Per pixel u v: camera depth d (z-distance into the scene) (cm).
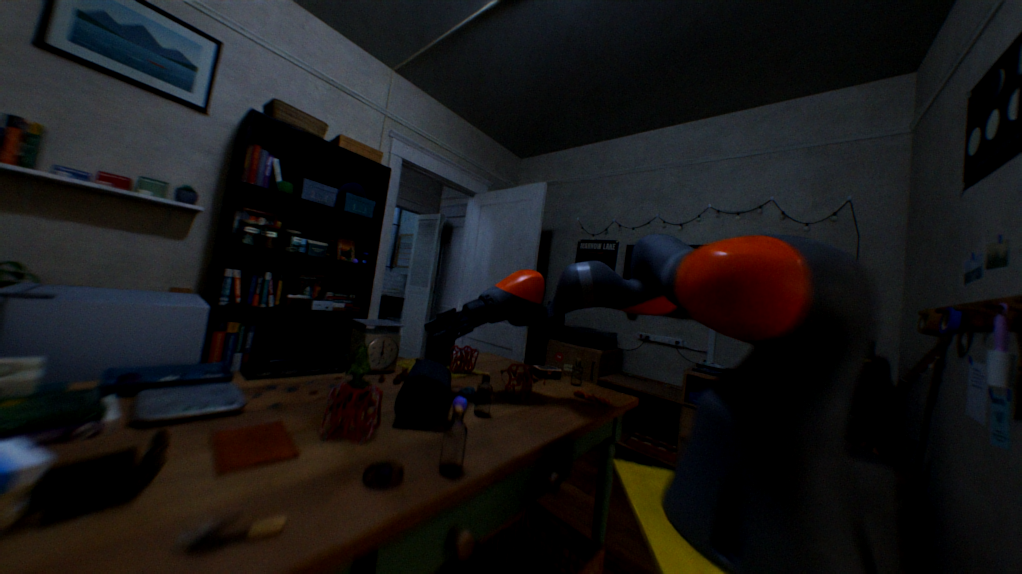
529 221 278.3
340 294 219.0
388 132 257.4
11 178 133.2
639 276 87.6
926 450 143.5
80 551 30.7
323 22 217.0
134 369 71.4
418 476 50.0
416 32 214.9
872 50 182.7
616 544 143.9
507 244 293.5
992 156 114.3
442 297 451.8
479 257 316.5
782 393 42.4
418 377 66.9
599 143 323.4
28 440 44.2
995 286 107.6
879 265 192.1
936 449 135.3
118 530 33.5
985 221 115.8
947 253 139.9
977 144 123.9
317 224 218.1
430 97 285.1
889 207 192.6
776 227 225.3
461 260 338.6
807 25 173.3
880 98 201.0
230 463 45.9
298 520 38.1
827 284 40.3
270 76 196.9
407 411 66.3
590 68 225.9
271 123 175.6
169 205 159.9
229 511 38.0
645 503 51.2
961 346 123.8
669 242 79.0
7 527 32.1
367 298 219.5
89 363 94.3
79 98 144.7
